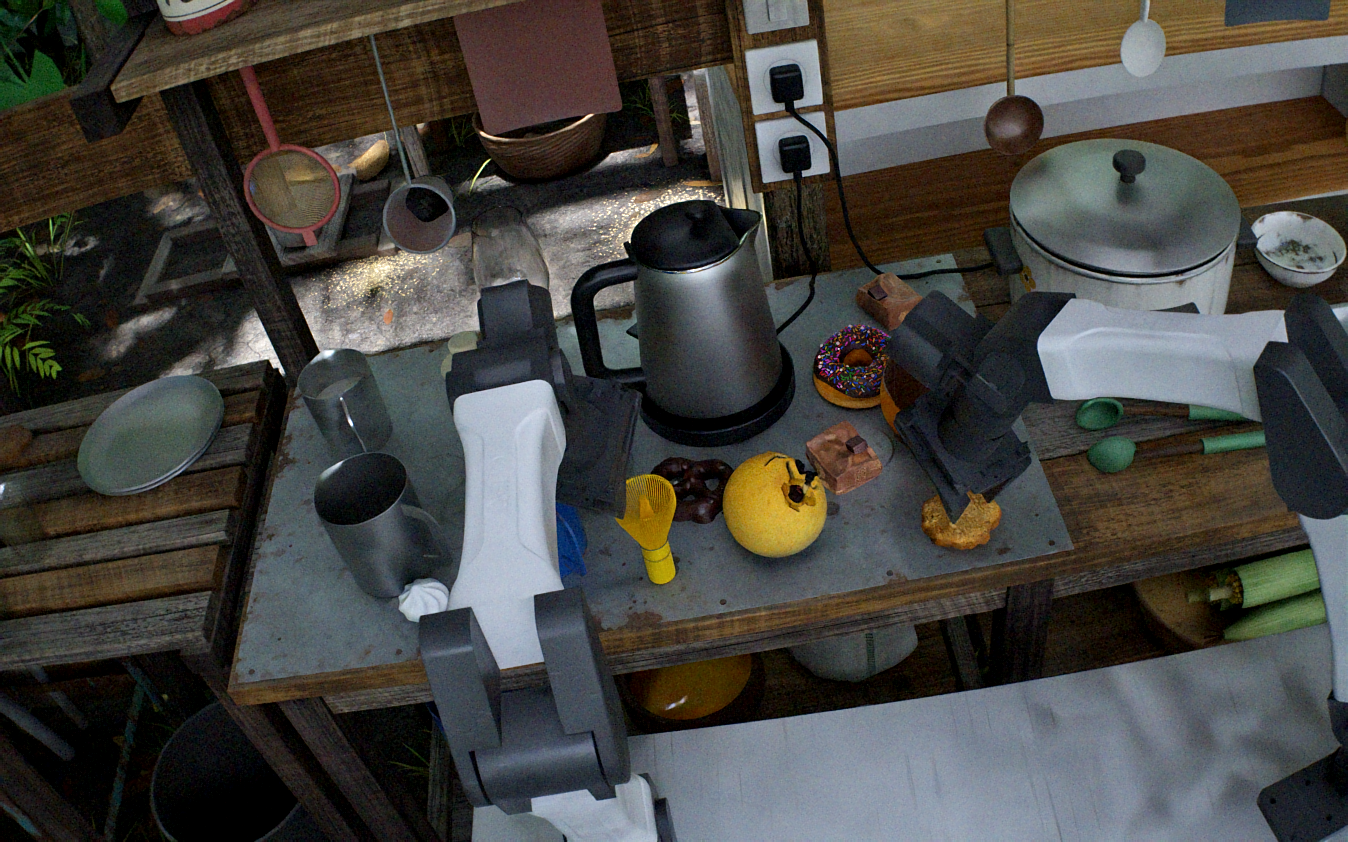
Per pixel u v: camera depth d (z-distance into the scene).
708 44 1.338
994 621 1.258
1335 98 1.974
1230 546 1.158
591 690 0.618
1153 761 0.967
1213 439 1.139
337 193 1.259
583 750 0.630
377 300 3.009
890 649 1.593
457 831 1.549
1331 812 0.879
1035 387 0.868
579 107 1.226
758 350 1.241
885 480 1.205
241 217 1.298
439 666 0.612
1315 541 0.761
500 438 0.721
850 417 1.279
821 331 1.388
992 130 1.286
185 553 1.251
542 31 1.159
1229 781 0.936
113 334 3.134
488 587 0.635
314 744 1.255
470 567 0.647
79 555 1.277
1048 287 1.201
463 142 3.540
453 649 0.610
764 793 1.017
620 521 1.082
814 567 1.140
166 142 1.354
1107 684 1.032
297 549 1.269
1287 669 1.001
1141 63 1.234
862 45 1.680
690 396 1.250
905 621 1.188
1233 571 1.534
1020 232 1.213
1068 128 2.014
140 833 1.947
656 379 1.265
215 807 1.766
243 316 3.070
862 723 1.052
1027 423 1.231
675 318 1.193
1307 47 1.627
